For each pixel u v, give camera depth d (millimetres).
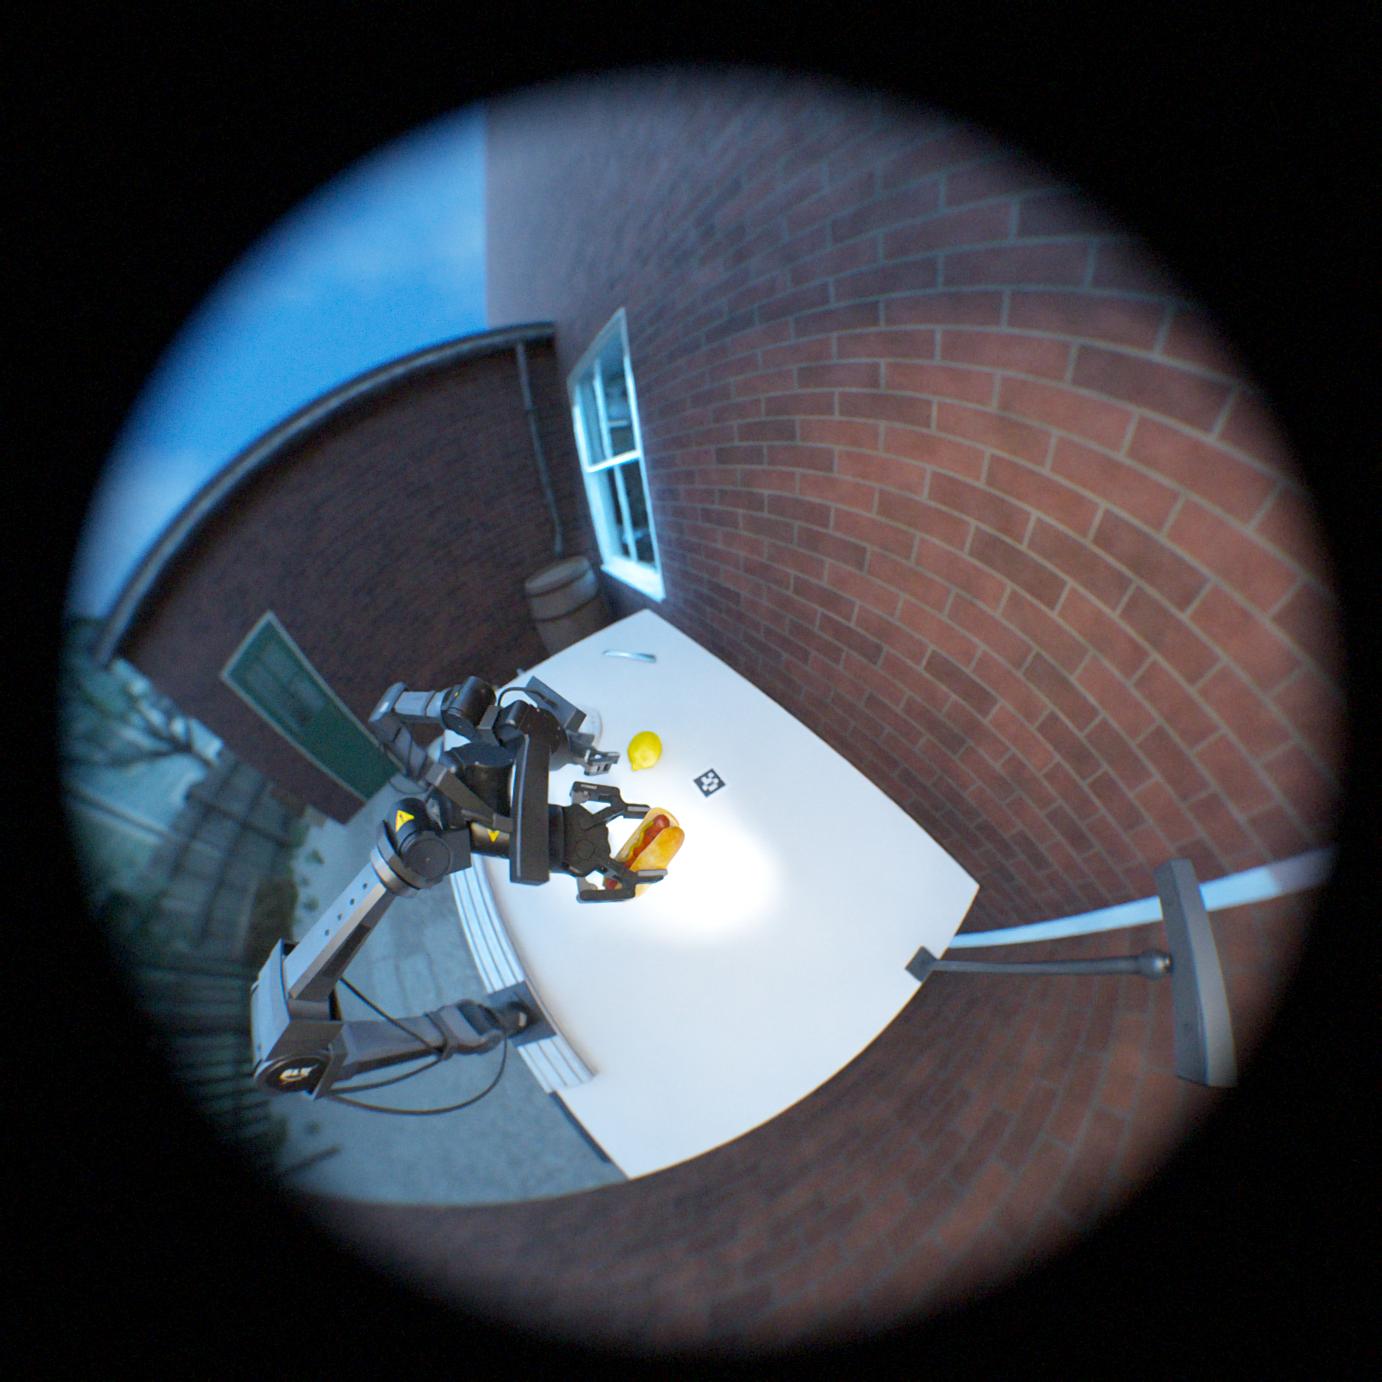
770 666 1052
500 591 1732
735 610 1042
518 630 2038
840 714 865
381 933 645
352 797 1219
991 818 458
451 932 868
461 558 1341
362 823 1231
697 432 608
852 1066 406
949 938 290
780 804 562
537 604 1596
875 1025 217
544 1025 224
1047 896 257
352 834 1119
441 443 661
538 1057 170
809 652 847
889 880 417
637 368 499
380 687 1254
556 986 313
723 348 305
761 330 215
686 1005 308
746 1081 182
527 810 181
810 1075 172
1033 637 253
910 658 553
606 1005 300
